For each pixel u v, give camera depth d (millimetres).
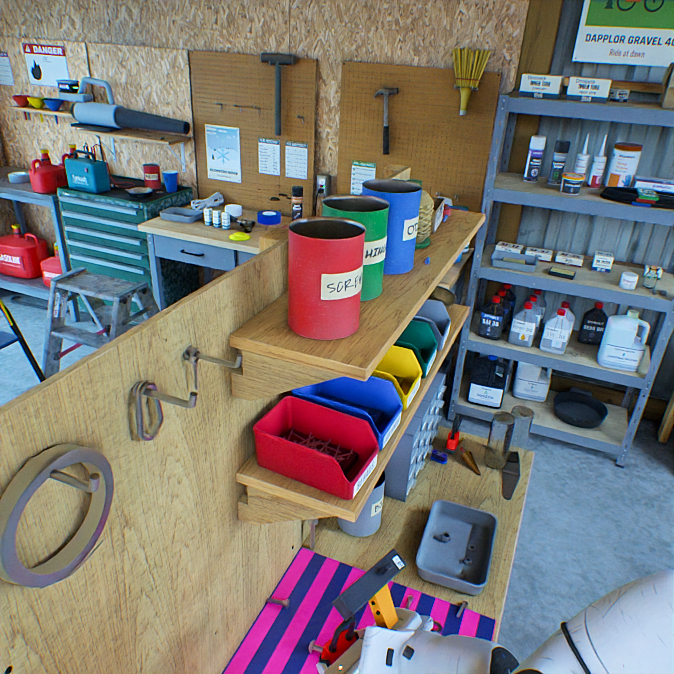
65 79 3719
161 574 767
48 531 557
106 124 3644
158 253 3380
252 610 1103
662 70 2684
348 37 3027
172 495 749
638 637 551
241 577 1018
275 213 3463
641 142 2836
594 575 2382
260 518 929
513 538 1342
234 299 783
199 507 822
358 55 3046
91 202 3522
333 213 848
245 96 3362
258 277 832
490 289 3303
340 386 1062
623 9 2549
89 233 3627
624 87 2651
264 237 905
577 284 2694
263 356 783
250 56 3250
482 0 2724
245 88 3342
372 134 3168
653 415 3347
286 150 3401
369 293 903
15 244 4169
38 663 586
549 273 2780
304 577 1218
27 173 3953
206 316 729
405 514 1394
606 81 2396
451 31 2829
